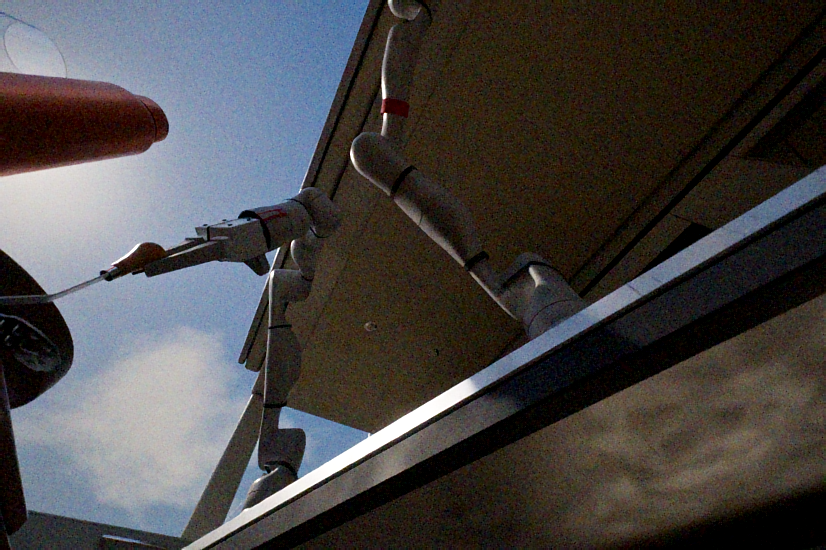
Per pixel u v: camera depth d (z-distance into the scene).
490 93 1.298
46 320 0.317
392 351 2.051
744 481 0.261
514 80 1.275
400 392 2.263
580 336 0.174
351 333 1.965
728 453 0.239
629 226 1.588
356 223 1.598
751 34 1.209
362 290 1.798
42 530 0.857
